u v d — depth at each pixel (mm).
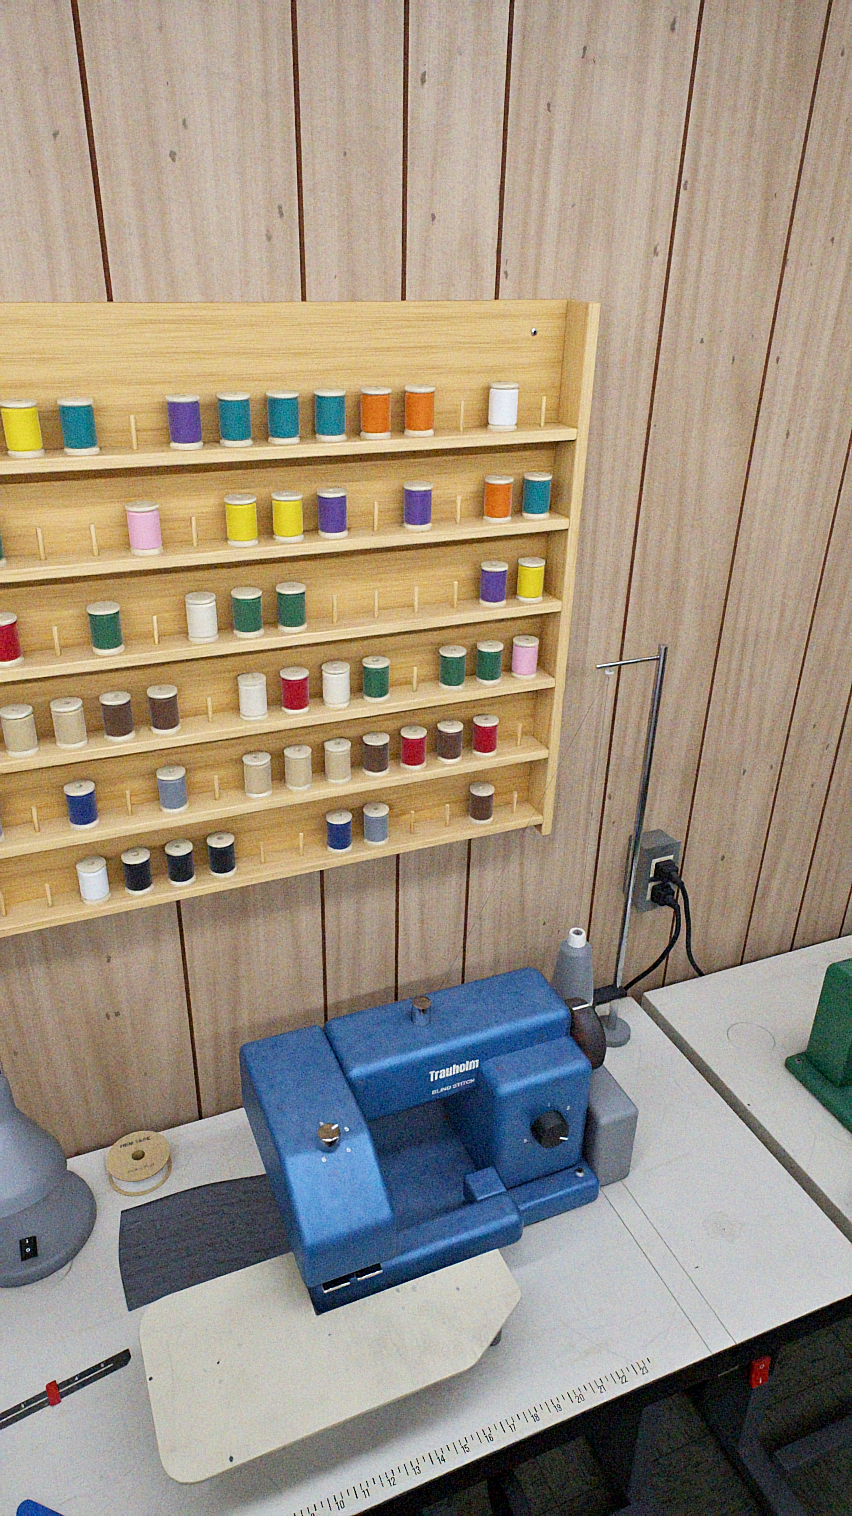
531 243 1039
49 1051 1239
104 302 907
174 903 1216
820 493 1321
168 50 856
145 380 944
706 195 1088
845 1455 1719
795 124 1093
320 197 946
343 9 891
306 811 1217
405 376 1035
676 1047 1465
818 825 1612
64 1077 1264
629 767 1402
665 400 1175
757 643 1393
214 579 1050
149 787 1124
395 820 1273
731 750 1463
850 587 1413
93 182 875
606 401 1147
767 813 1551
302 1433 902
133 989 1247
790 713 1476
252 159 912
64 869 1128
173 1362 955
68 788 1063
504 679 1210
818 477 1309
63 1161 951
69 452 916
